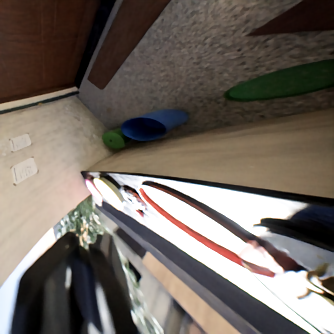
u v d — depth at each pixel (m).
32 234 0.729
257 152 0.394
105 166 0.772
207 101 0.714
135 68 0.893
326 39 0.563
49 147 1.109
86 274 0.069
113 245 0.089
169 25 0.744
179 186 0.311
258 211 0.252
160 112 0.781
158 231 0.447
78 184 0.917
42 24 0.900
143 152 0.710
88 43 1.209
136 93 0.931
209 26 0.666
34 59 1.061
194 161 0.417
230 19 0.636
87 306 0.066
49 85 1.444
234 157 0.391
